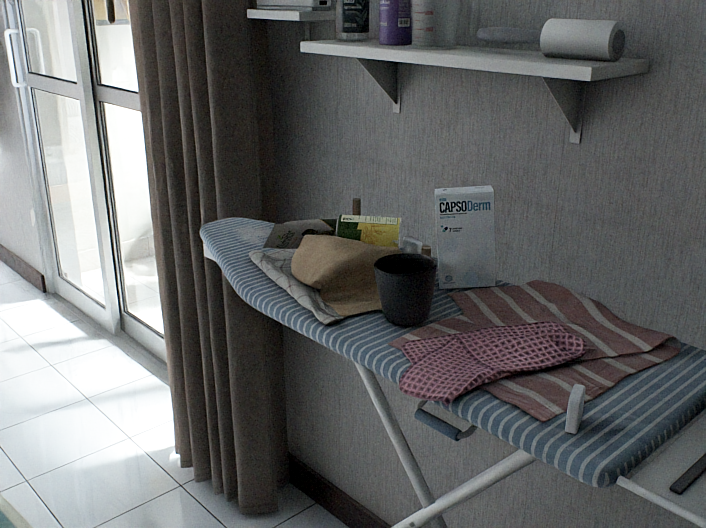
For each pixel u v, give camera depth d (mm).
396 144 1392
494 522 1438
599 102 1064
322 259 1089
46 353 2664
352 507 1774
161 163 1691
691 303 1033
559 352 893
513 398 818
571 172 1126
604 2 1023
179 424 1943
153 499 1908
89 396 2386
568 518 1295
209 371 1765
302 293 1066
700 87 955
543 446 746
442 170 1321
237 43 1445
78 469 2025
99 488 1949
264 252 1274
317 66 1507
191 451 1980
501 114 1197
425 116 1320
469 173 1276
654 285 1068
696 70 953
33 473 2008
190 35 1459
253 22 1500
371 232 1145
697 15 936
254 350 1679
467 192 1067
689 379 866
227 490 1852
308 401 1835
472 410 810
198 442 1896
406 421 1567
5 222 3402
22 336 2792
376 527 1718
